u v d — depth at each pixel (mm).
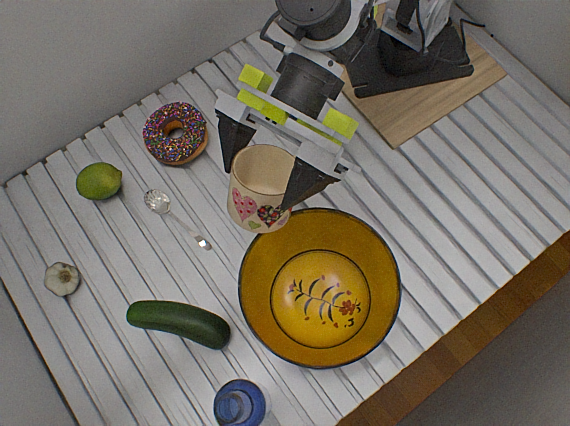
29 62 623
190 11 730
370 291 654
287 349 607
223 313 686
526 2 755
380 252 630
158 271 709
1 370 551
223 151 562
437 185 751
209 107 809
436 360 1446
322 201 745
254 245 622
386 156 771
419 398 1409
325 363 578
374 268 649
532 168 760
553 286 1506
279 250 669
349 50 495
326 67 488
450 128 787
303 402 642
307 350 622
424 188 750
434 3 648
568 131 782
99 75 717
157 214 742
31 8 566
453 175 760
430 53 731
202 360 675
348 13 438
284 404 641
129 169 783
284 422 633
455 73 803
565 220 727
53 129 743
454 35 832
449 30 836
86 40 652
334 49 484
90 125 789
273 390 648
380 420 1389
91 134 794
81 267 726
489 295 689
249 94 540
